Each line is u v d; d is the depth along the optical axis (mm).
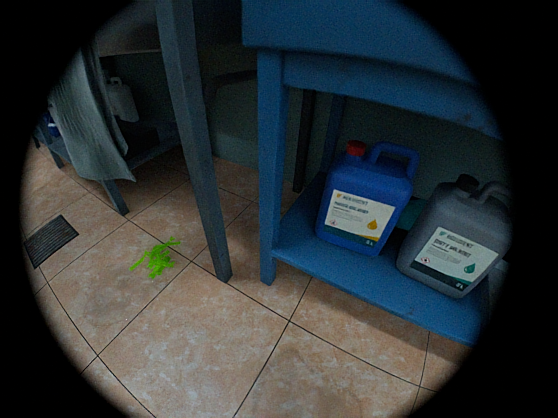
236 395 485
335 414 451
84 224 902
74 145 418
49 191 1086
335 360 547
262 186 457
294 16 232
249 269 758
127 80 1383
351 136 858
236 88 1002
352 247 578
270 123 360
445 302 468
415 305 468
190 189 1101
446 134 670
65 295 647
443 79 212
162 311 638
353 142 478
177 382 499
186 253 804
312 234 631
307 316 639
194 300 670
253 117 1049
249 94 986
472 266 404
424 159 756
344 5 200
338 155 529
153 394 471
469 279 421
